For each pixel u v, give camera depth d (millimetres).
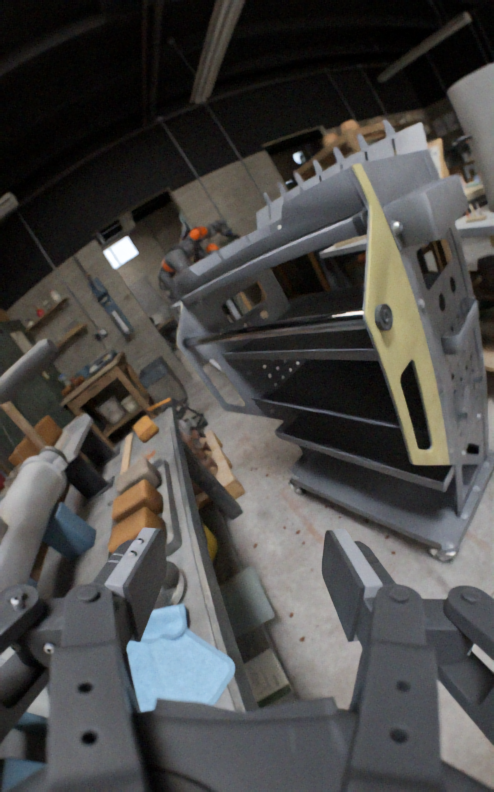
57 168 2195
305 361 1149
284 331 479
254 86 2387
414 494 871
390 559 855
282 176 5649
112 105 1837
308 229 398
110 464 1052
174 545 511
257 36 1529
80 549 632
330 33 1841
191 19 1177
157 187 2651
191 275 723
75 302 2806
